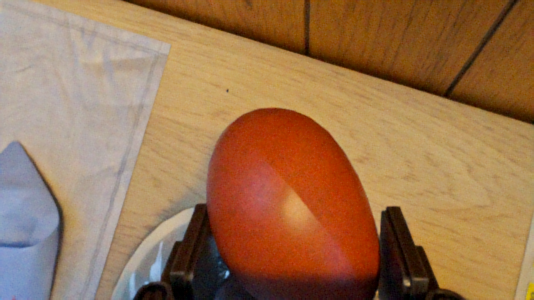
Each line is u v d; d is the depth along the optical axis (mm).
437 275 333
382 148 360
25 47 412
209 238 157
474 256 334
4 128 393
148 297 126
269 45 392
